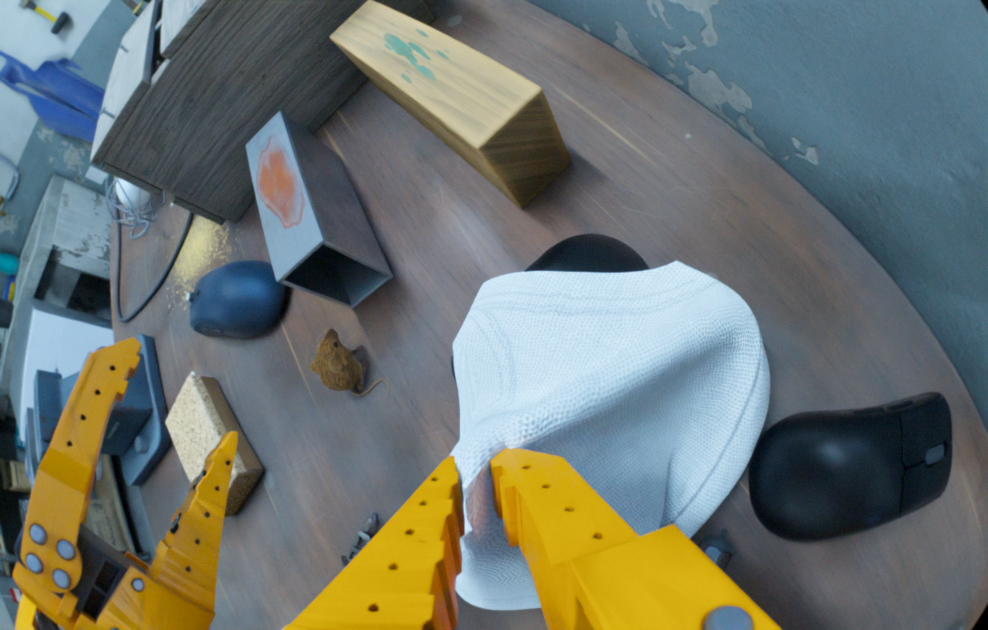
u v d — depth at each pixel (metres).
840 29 0.099
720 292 0.164
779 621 0.144
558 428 0.112
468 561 0.109
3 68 0.775
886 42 0.083
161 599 0.084
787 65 0.141
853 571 0.135
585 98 0.256
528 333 0.190
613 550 0.051
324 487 0.264
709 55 0.184
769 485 0.154
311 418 0.281
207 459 0.130
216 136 0.298
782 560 0.154
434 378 0.250
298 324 0.306
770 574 0.155
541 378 0.189
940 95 0.073
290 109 0.325
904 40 0.074
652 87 0.239
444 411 0.243
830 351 0.169
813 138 0.160
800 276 0.183
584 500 0.077
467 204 0.271
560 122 0.259
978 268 0.094
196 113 0.272
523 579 0.139
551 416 0.110
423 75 0.220
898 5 0.065
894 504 0.111
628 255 0.206
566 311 0.185
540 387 0.188
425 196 0.286
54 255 1.277
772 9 0.122
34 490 0.066
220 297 0.291
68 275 1.425
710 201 0.210
